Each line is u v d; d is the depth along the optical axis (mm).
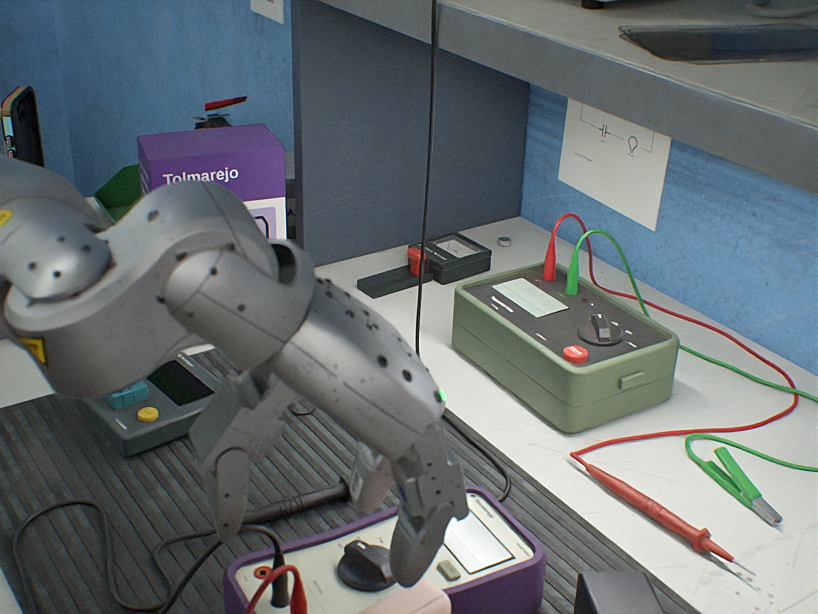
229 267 411
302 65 1013
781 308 972
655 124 632
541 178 1213
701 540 732
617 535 752
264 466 807
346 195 1102
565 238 1203
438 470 485
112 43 2316
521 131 1200
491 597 647
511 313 916
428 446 475
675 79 613
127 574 700
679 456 837
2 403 879
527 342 869
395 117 1097
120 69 2313
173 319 420
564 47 681
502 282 968
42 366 415
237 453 474
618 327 888
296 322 433
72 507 760
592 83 668
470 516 697
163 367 885
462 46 770
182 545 727
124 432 803
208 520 750
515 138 1199
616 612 622
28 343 406
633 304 1063
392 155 1114
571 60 679
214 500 486
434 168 1152
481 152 1180
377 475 553
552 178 1196
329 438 843
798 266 945
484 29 744
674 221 1057
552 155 1187
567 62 682
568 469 819
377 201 1127
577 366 841
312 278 442
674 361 880
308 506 756
